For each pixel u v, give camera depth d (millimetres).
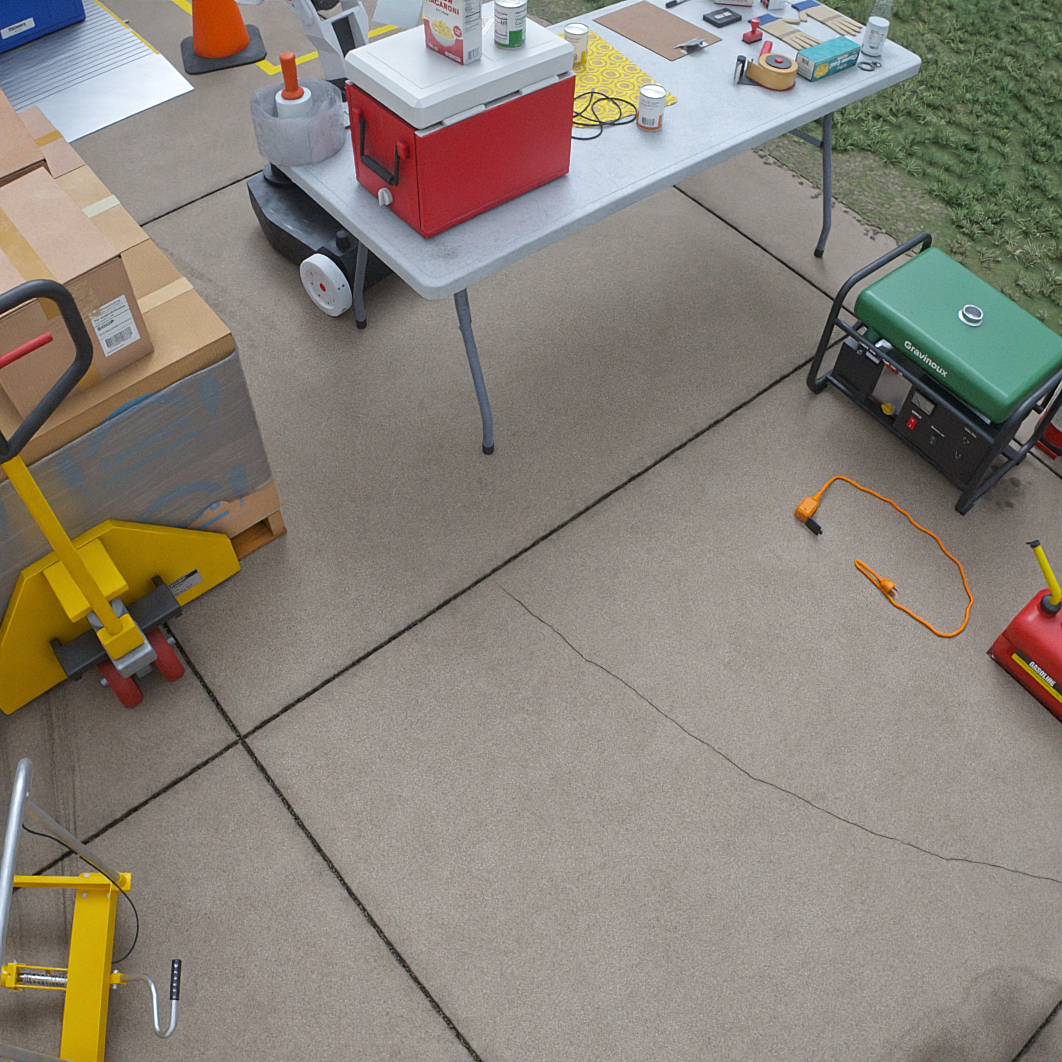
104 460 1965
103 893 1918
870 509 2669
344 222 2202
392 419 2801
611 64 2585
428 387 2874
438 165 1983
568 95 2081
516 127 2050
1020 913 2040
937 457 2591
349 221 2176
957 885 2080
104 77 3806
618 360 2957
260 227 3284
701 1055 1877
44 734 2225
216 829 2118
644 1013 1925
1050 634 2237
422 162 1950
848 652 2416
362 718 2284
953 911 2046
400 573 2512
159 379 1924
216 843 2100
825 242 3220
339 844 2112
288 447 2735
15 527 1914
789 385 2923
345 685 2331
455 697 2323
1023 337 2458
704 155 2350
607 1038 1895
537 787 2202
